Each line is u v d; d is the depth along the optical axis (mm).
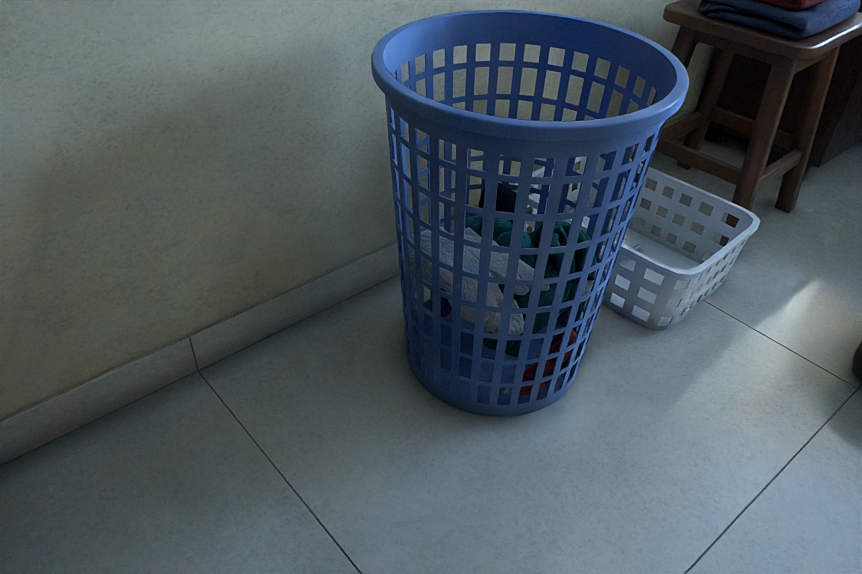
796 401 1133
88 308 959
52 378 977
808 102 1440
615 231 898
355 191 1184
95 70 810
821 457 1044
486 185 799
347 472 996
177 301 1053
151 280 1004
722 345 1233
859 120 1685
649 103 1688
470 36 1031
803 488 999
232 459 1007
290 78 988
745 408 1117
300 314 1236
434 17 993
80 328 966
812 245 1492
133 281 985
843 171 1761
